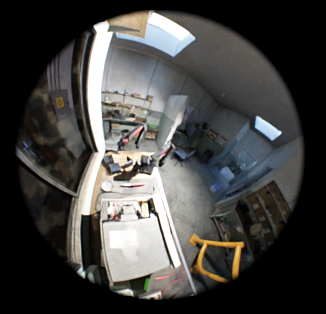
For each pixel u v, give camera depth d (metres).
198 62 0.739
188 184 1.987
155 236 0.211
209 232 0.936
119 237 0.158
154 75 1.447
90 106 0.309
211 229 0.999
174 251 0.155
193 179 2.219
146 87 1.711
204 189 2.026
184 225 1.053
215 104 2.581
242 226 0.447
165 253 0.147
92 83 0.218
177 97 1.645
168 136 2.080
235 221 0.828
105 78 1.066
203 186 2.118
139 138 0.936
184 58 0.780
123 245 0.136
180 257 0.221
